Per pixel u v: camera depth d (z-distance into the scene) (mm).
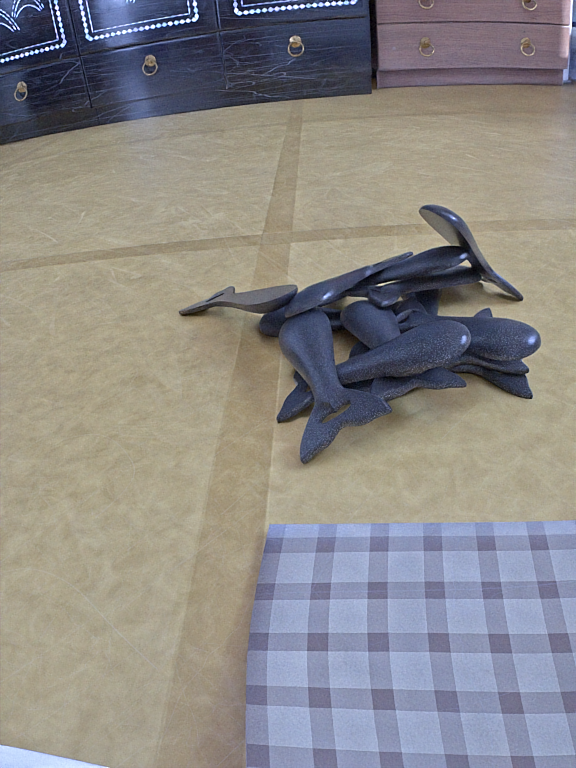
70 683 243
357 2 1557
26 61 1704
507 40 1709
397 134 1164
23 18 1607
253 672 229
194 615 270
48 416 426
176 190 946
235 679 240
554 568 259
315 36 1635
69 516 335
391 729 203
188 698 234
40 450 392
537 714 202
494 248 602
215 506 331
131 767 208
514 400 381
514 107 1403
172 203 879
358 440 366
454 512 306
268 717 207
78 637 264
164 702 233
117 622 270
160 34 1649
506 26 1678
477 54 1753
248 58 1691
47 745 217
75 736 220
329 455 357
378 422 379
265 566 284
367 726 205
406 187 821
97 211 901
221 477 351
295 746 195
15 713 230
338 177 902
